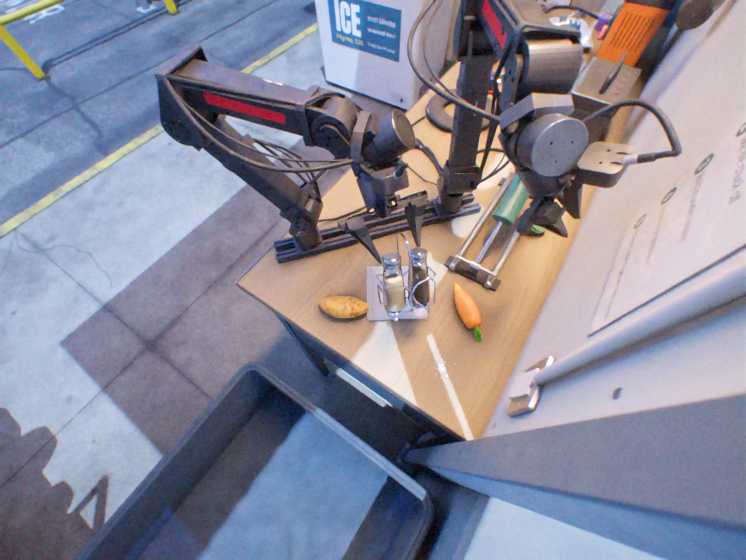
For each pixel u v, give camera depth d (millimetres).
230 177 2239
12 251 1973
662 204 381
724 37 528
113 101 2763
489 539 429
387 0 1987
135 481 1339
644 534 143
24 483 1349
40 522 1279
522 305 704
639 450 141
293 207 633
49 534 1259
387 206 522
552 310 600
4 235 2039
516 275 743
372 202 518
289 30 3312
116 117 2644
